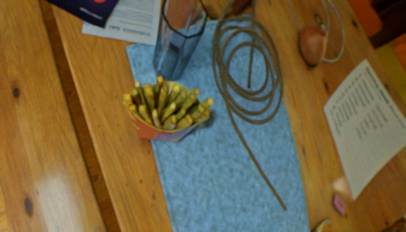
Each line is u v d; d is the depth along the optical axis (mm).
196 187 464
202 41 501
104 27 506
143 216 462
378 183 468
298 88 497
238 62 496
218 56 490
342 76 507
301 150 478
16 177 769
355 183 467
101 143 478
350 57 516
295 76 501
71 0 516
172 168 468
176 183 465
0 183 766
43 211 757
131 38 503
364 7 660
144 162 474
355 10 658
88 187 767
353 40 524
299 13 528
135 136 480
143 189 468
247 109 483
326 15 533
